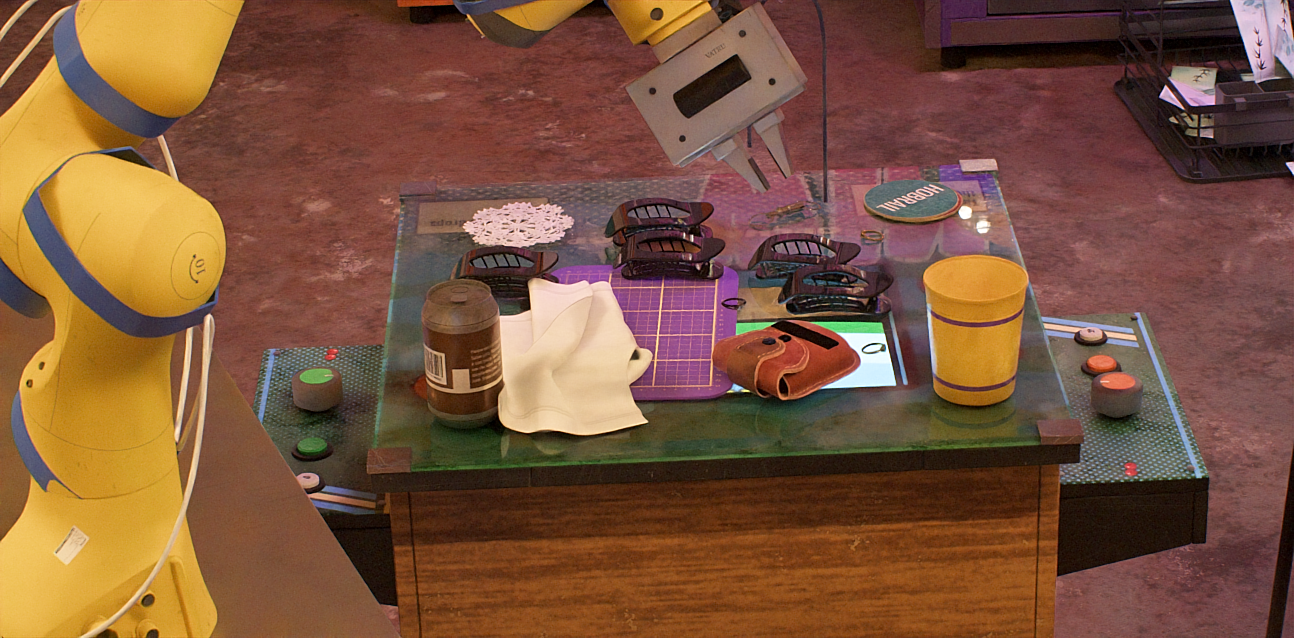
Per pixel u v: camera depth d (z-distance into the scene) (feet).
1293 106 15.491
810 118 16.521
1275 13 15.717
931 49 17.386
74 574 7.343
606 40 17.680
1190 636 11.721
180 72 7.138
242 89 17.194
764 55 8.821
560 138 16.385
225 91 17.176
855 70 17.131
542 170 16.005
